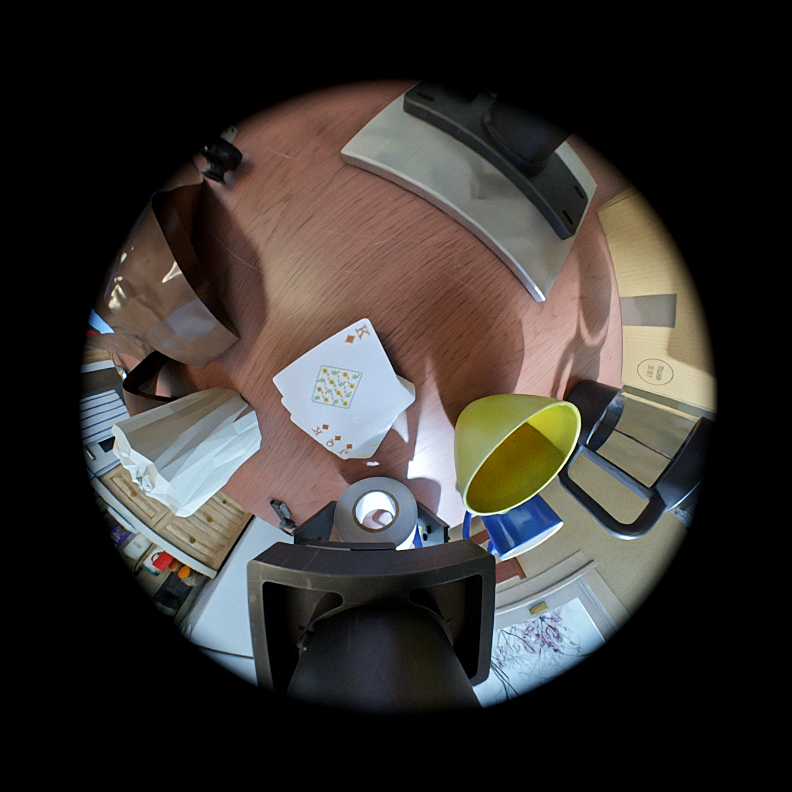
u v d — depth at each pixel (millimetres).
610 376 136
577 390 128
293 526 195
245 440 107
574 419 66
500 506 95
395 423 134
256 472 153
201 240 52
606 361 125
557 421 82
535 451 104
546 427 94
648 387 95
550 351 117
